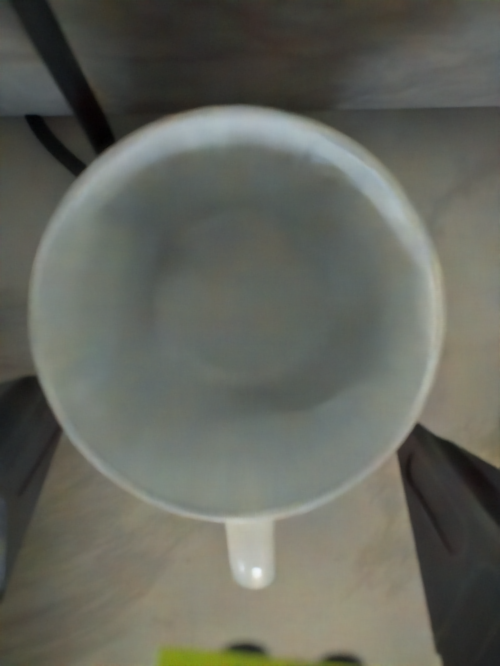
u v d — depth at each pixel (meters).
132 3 0.113
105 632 0.208
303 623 0.204
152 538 0.204
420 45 0.135
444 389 0.194
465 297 0.190
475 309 0.191
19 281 0.198
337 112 0.187
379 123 0.187
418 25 0.124
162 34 0.127
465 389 0.193
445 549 0.103
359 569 0.201
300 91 0.166
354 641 0.204
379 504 0.199
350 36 0.129
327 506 0.200
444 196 0.188
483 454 0.195
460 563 0.097
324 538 0.201
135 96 0.169
